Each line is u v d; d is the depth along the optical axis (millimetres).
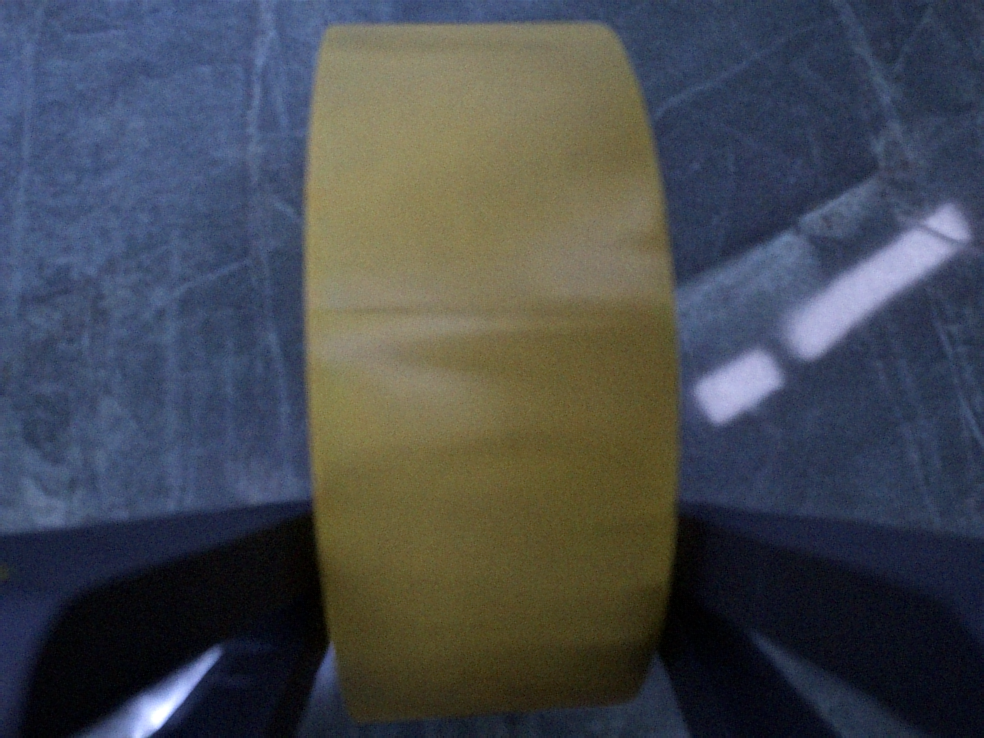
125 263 195
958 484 190
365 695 97
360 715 103
